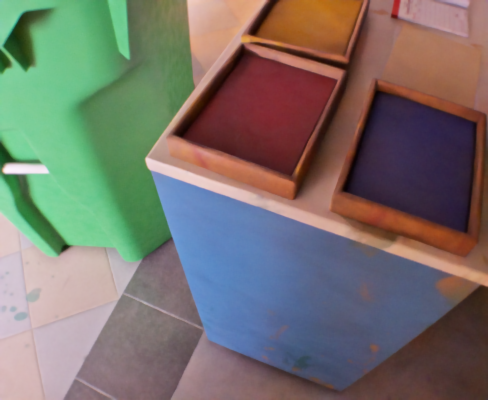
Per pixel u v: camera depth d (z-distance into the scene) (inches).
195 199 20.99
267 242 21.61
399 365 45.65
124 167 37.85
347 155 17.77
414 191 17.20
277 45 22.23
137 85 31.93
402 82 22.14
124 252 50.18
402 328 23.74
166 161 19.32
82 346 47.26
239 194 18.61
